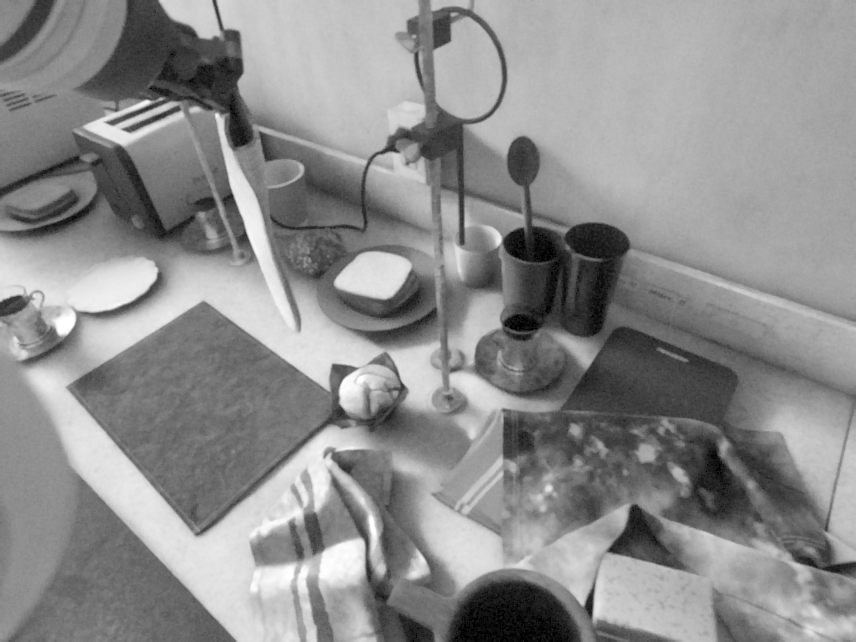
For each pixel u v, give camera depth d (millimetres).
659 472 596
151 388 756
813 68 526
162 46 303
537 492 602
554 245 789
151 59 299
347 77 914
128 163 916
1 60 222
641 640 484
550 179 787
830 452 626
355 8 819
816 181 580
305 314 854
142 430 704
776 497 576
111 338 841
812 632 488
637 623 478
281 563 564
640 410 663
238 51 342
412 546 564
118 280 930
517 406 701
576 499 587
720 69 573
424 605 375
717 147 621
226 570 570
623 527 548
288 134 1111
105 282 929
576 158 741
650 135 660
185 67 338
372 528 555
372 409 651
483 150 830
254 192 480
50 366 805
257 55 1024
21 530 102
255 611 533
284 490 634
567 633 388
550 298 788
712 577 529
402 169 902
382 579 519
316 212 1068
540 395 711
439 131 448
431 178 485
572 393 688
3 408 92
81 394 756
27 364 811
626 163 700
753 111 577
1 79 236
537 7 652
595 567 519
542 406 698
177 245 1016
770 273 669
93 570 1485
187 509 619
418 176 888
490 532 583
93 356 814
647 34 596
